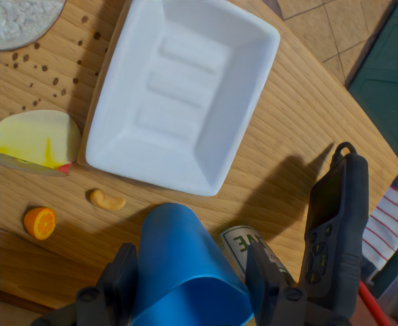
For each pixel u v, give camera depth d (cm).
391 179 28.1
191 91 15.7
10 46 13.3
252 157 21.4
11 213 17.6
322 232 18.3
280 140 21.6
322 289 14.9
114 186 19.1
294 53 19.3
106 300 9.8
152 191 20.1
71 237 19.6
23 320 14.0
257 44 14.2
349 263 14.2
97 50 15.7
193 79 15.8
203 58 15.2
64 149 15.2
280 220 24.7
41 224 16.7
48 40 14.6
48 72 15.3
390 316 68.9
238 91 15.1
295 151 22.4
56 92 15.8
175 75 15.4
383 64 112.5
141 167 14.5
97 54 15.8
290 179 23.3
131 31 11.6
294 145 22.2
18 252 16.9
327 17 121.5
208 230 22.8
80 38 15.1
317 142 22.8
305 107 21.2
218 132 15.9
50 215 17.6
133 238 21.1
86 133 13.8
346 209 15.9
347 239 15.1
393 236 71.6
